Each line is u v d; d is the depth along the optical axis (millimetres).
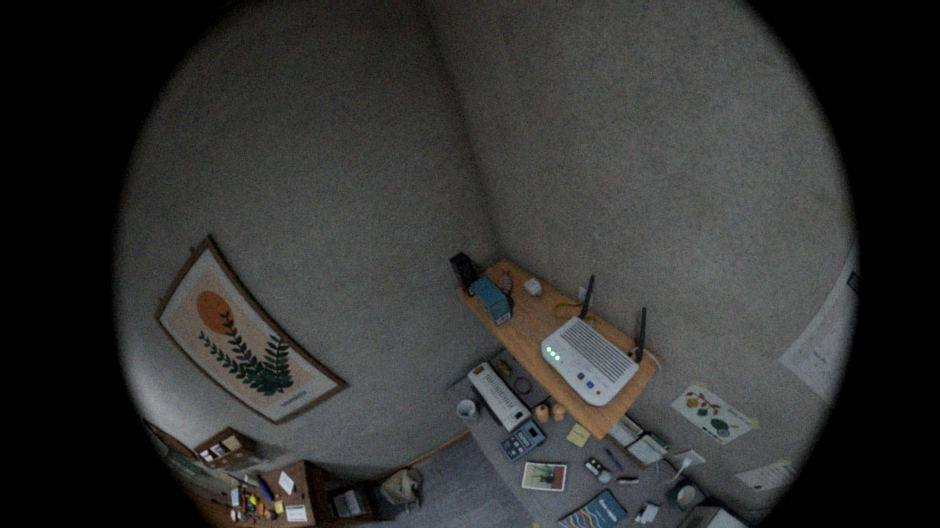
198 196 202
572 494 464
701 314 235
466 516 850
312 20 180
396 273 626
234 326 355
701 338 244
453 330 848
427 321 761
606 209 330
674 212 222
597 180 313
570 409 344
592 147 284
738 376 174
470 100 453
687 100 125
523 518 781
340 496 789
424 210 596
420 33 348
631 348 394
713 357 225
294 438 595
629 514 316
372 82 367
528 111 342
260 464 483
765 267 116
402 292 662
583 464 544
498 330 550
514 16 206
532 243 597
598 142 270
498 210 662
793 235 68
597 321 480
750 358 151
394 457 1060
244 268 354
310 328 526
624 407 307
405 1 267
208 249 258
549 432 690
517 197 539
